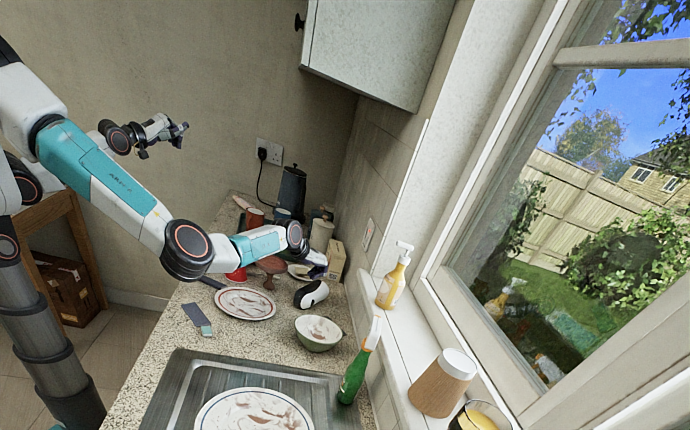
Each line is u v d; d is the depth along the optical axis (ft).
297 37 4.286
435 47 2.286
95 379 5.573
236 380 2.454
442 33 2.236
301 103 4.797
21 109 1.497
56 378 3.078
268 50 4.358
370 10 2.133
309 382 2.694
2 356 5.336
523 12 1.958
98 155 1.720
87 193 1.793
